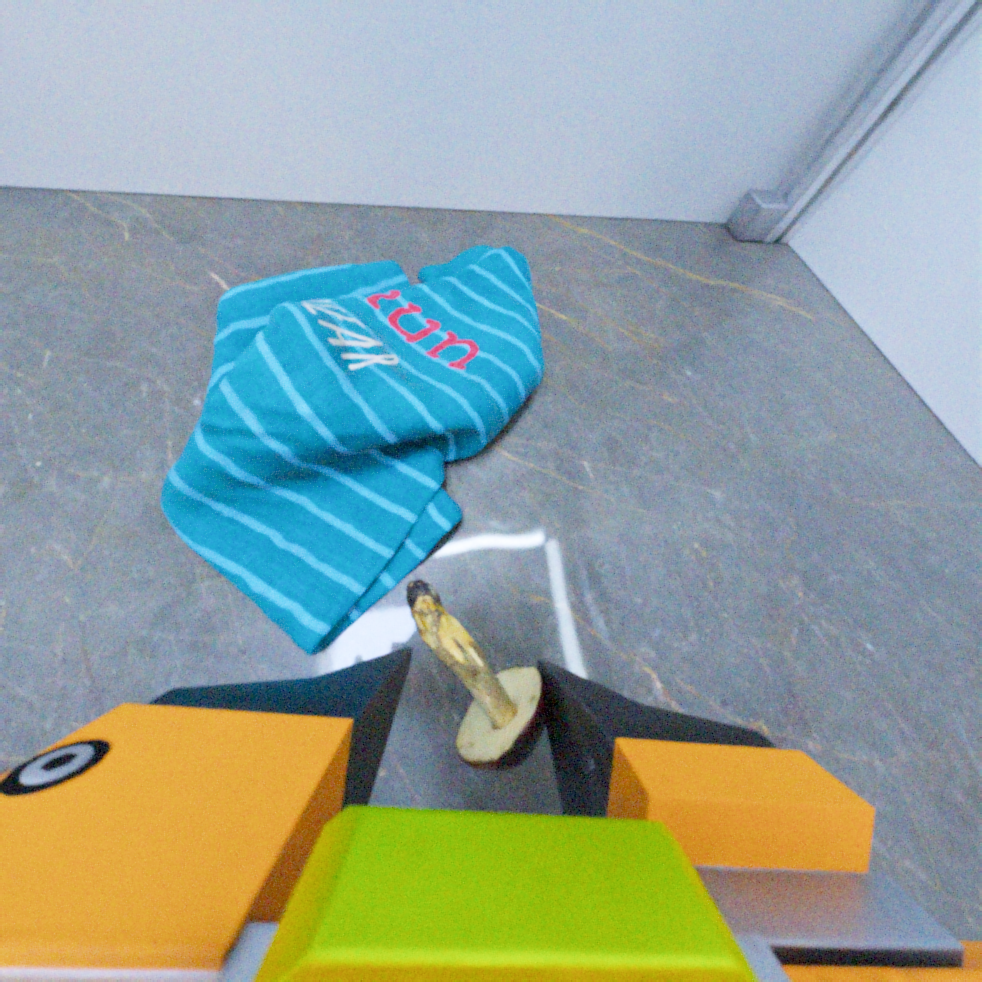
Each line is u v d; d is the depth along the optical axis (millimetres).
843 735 175
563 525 203
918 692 190
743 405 269
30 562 157
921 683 192
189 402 203
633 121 292
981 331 267
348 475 185
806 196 345
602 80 265
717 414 260
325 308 170
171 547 168
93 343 210
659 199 355
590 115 283
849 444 267
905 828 161
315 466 170
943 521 246
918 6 254
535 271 305
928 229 287
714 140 316
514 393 205
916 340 303
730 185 356
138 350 213
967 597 221
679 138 309
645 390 260
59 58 210
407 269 281
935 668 197
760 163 341
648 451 236
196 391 206
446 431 178
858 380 303
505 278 242
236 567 154
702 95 284
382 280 249
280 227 281
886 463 264
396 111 259
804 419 272
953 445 284
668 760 53
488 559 188
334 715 57
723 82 279
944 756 177
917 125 286
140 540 167
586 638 177
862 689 186
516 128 281
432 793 142
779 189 363
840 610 205
